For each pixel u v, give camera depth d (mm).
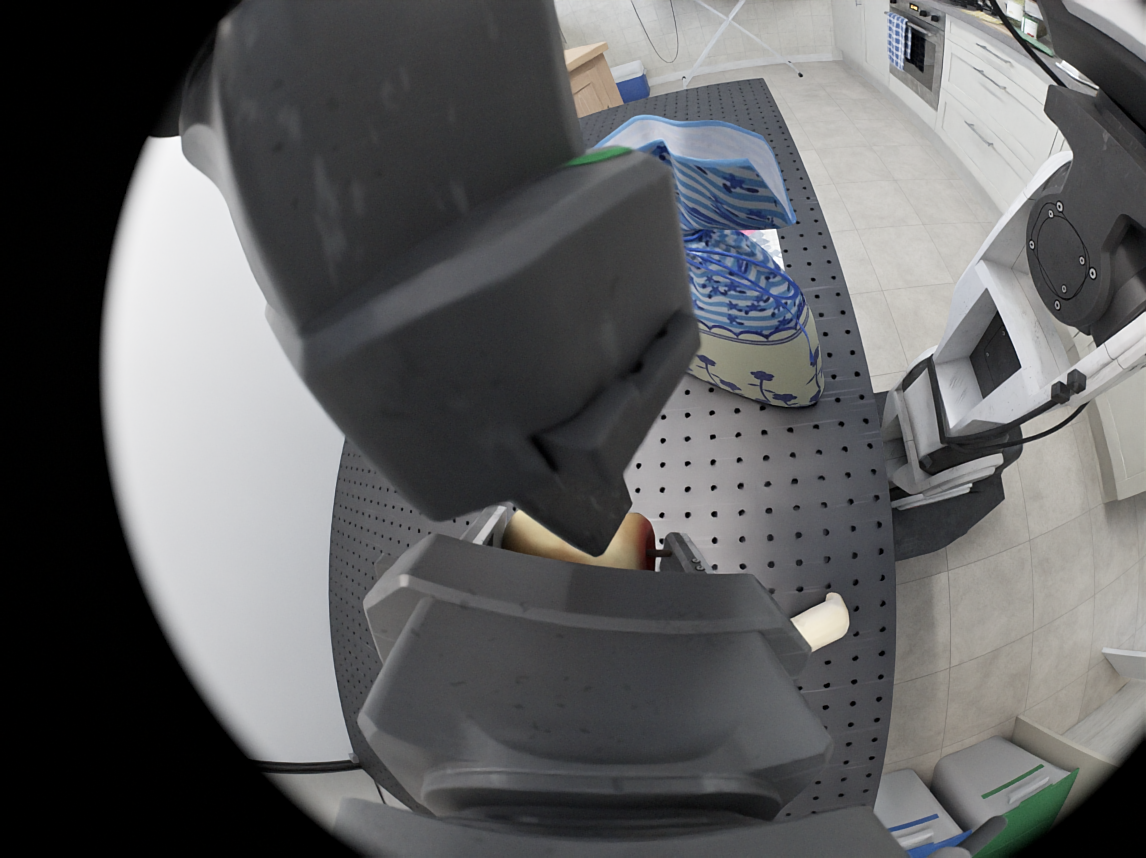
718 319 248
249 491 275
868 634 252
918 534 764
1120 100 55
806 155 1721
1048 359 227
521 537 130
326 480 458
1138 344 114
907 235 1360
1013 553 762
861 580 278
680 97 742
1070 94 94
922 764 501
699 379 405
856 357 373
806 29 2101
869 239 1392
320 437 463
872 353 1183
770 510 339
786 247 458
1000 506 844
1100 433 732
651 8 1969
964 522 737
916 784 406
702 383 402
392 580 57
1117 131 72
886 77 1677
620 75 2290
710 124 148
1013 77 687
